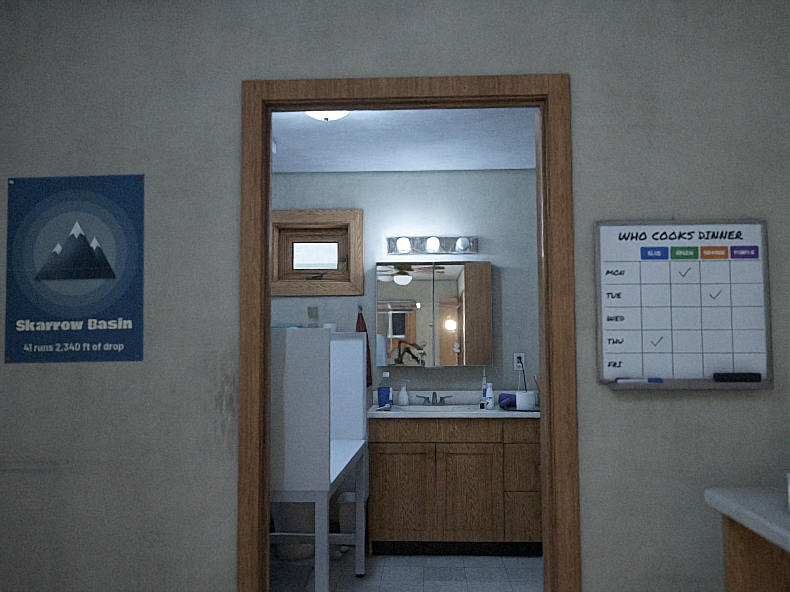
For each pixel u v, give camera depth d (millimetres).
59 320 2276
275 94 2283
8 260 2297
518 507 4192
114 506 2230
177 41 2324
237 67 2309
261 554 2207
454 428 4239
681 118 2236
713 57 2244
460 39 2283
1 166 2321
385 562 4135
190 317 2260
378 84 2271
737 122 2227
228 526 2211
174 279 2271
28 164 2318
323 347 2735
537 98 2268
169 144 2302
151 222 2287
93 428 2250
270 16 2316
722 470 2158
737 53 2242
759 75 2234
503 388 4771
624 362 2181
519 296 4808
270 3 2319
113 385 2256
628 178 2230
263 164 2284
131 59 2326
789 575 1707
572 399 2178
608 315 2193
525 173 4863
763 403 2166
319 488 2705
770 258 2194
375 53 2292
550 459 2215
